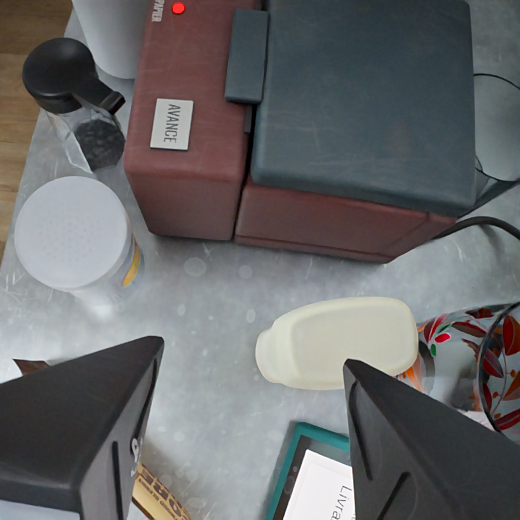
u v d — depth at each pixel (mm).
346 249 313
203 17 211
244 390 343
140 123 214
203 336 340
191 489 346
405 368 198
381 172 206
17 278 337
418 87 204
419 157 205
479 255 339
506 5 327
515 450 61
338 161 205
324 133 205
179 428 344
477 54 330
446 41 202
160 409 343
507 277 340
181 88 213
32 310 338
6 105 1199
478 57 330
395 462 64
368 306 196
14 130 1203
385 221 244
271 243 319
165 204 260
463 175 206
